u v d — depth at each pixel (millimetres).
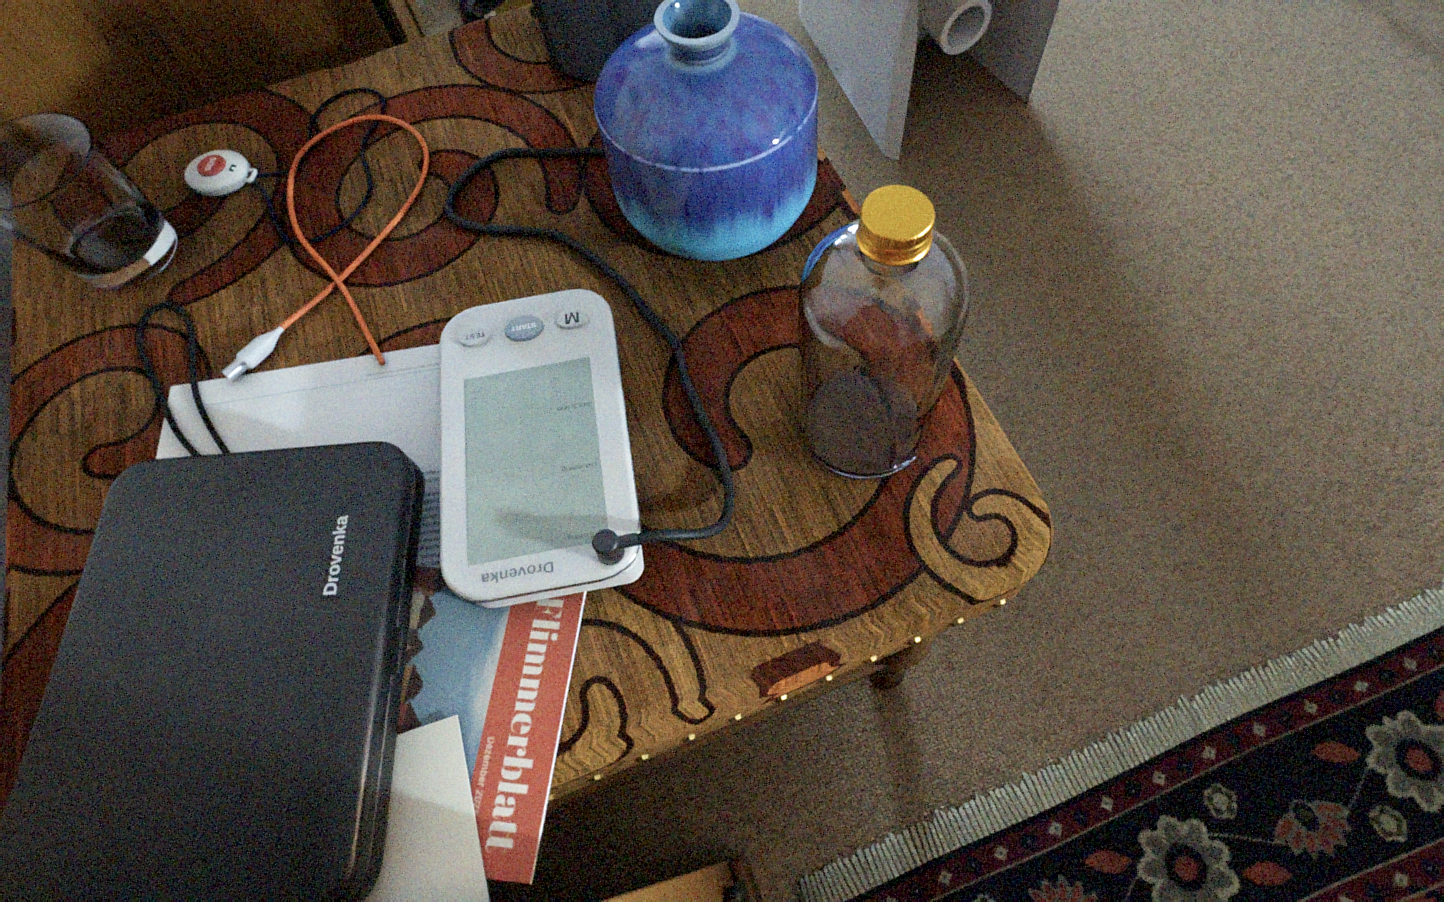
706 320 522
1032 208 1156
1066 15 1334
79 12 627
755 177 437
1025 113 1240
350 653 398
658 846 820
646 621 437
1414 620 869
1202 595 896
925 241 319
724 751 857
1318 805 794
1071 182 1173
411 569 439
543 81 636
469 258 559
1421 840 777
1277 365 1018
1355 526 920
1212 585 900
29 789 381
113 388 530
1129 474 965
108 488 496
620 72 440
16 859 369
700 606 439
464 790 399
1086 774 823
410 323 537
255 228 586
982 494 457
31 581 472
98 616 415
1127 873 779
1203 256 1100
